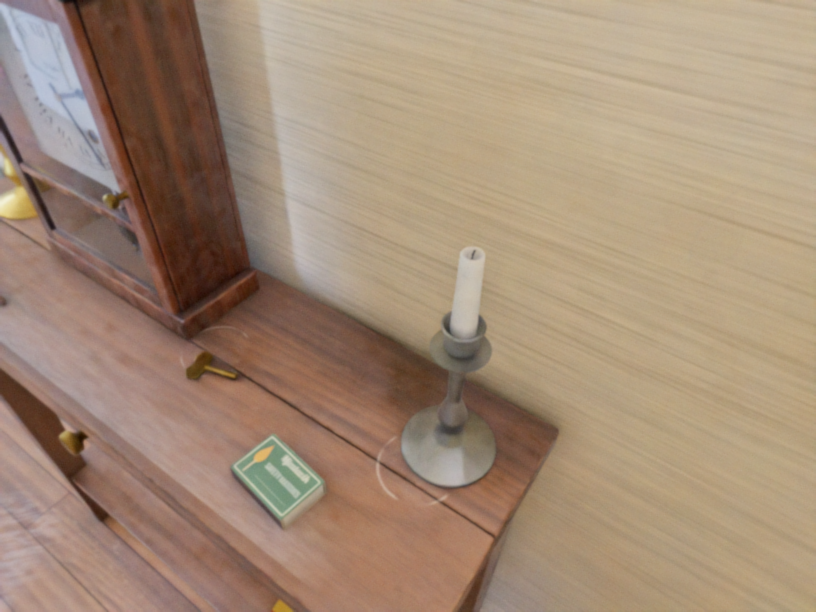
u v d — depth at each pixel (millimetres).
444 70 450
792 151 345
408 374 639
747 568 566
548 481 678
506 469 555
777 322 409
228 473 544
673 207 406
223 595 1030
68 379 621
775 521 513
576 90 399
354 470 550
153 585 1230
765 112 342
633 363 505
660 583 662
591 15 367
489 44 417
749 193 372
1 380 970
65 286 729
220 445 566
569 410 587
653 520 607
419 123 493
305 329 685
